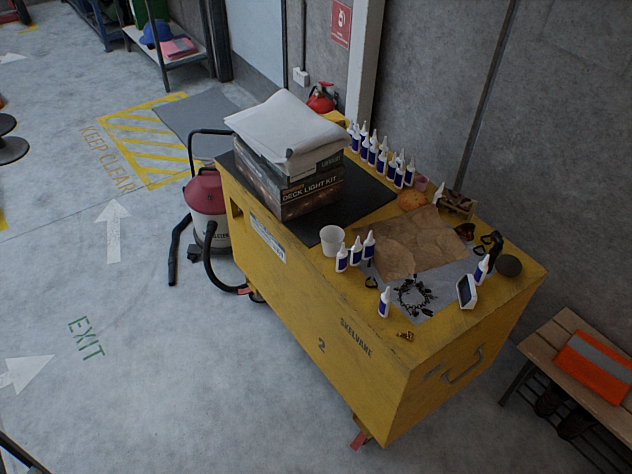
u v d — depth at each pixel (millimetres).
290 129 1651
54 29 4556
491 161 2014
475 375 1953
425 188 1784
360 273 1529
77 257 2699
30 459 1727
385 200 1751
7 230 2826
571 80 1592
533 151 1827
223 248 2625
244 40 3551
